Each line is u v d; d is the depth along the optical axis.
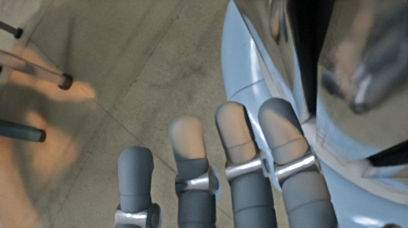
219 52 0.571
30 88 0.848
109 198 0.618
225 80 0.309
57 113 0.754
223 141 0.115
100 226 0.615
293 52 0.101
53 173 0.717
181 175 0.112
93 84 0.710
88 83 0.720
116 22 0.723
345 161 0.176
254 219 0.097
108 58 0.706
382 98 0.056
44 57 0.846
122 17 0.717
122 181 0.098
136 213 0.097
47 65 0.827
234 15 0.305
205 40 0.591
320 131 0.155
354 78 0.060
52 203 0.699
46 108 0.783
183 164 0.111
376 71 0.052
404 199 0.181
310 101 0.179
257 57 0.259
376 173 0.154
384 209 0.202
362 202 0.212
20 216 0.760
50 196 0.707
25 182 0.771
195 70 0.587
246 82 0.282
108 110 0.669
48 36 0.864
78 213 0.651
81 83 0.732
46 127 0.766
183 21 0.627
